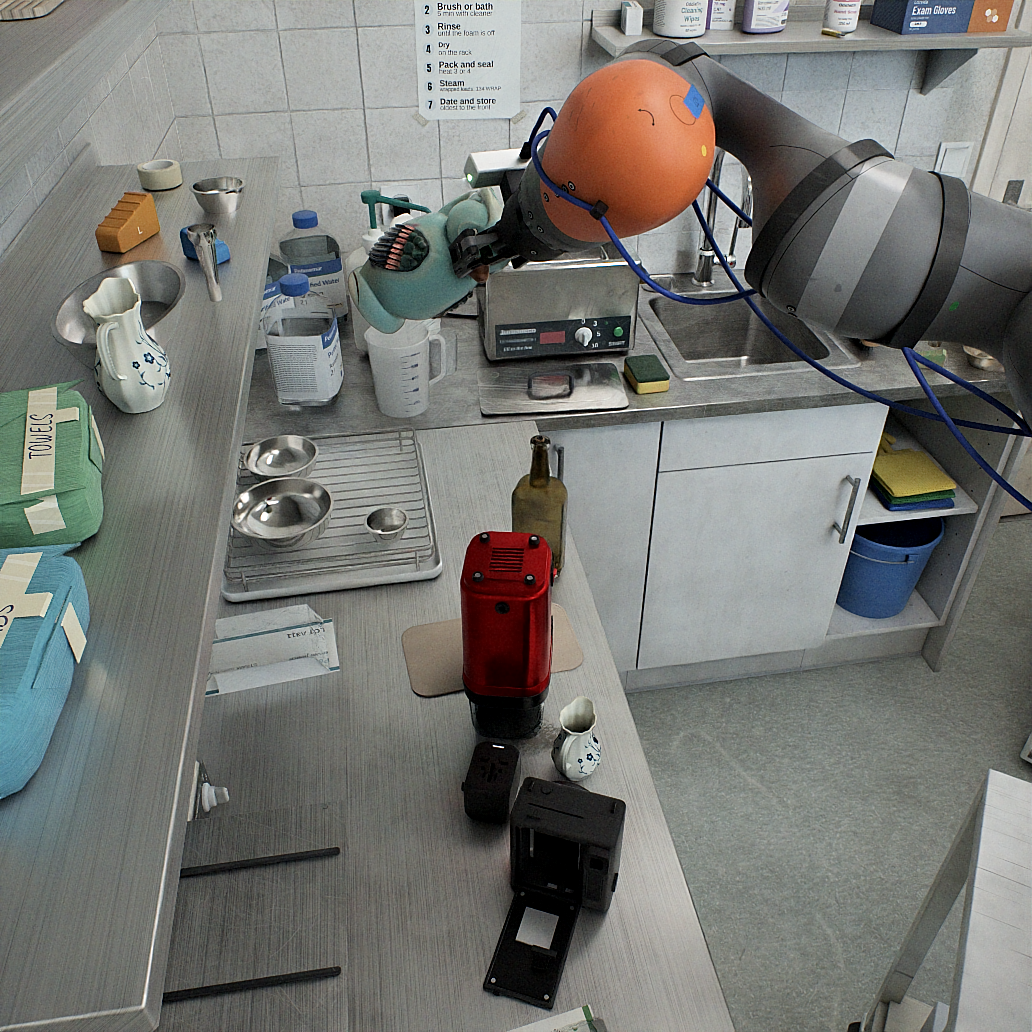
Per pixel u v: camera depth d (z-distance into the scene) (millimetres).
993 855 1092
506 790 970
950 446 2183
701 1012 843
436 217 1037
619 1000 852
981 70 2039
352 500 1466
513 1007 847
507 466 1550
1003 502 2057
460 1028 832
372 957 884
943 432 2205
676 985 863
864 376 1800
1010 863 1084
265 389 1756
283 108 1846
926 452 2273
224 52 1768
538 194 797
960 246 658
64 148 1141
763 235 696
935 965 1775
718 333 2174
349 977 868
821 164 670
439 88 1871
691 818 2040
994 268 686
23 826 429
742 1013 1705
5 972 374
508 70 1872
